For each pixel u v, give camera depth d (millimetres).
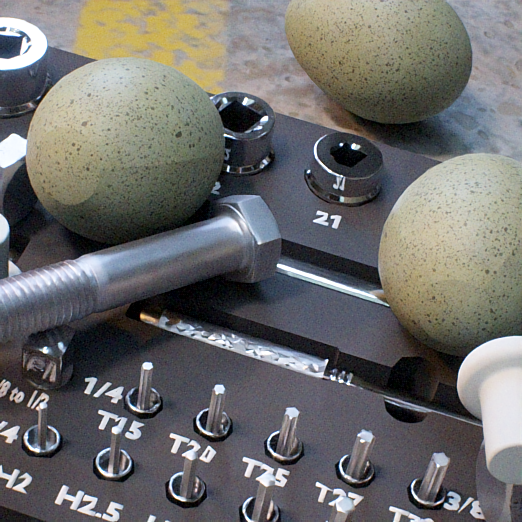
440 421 409
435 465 377
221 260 417
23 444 389
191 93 423
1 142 433
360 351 425
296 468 390
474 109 579
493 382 360
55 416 391
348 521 365
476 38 618
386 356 425
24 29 486
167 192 411
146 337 417
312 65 539
